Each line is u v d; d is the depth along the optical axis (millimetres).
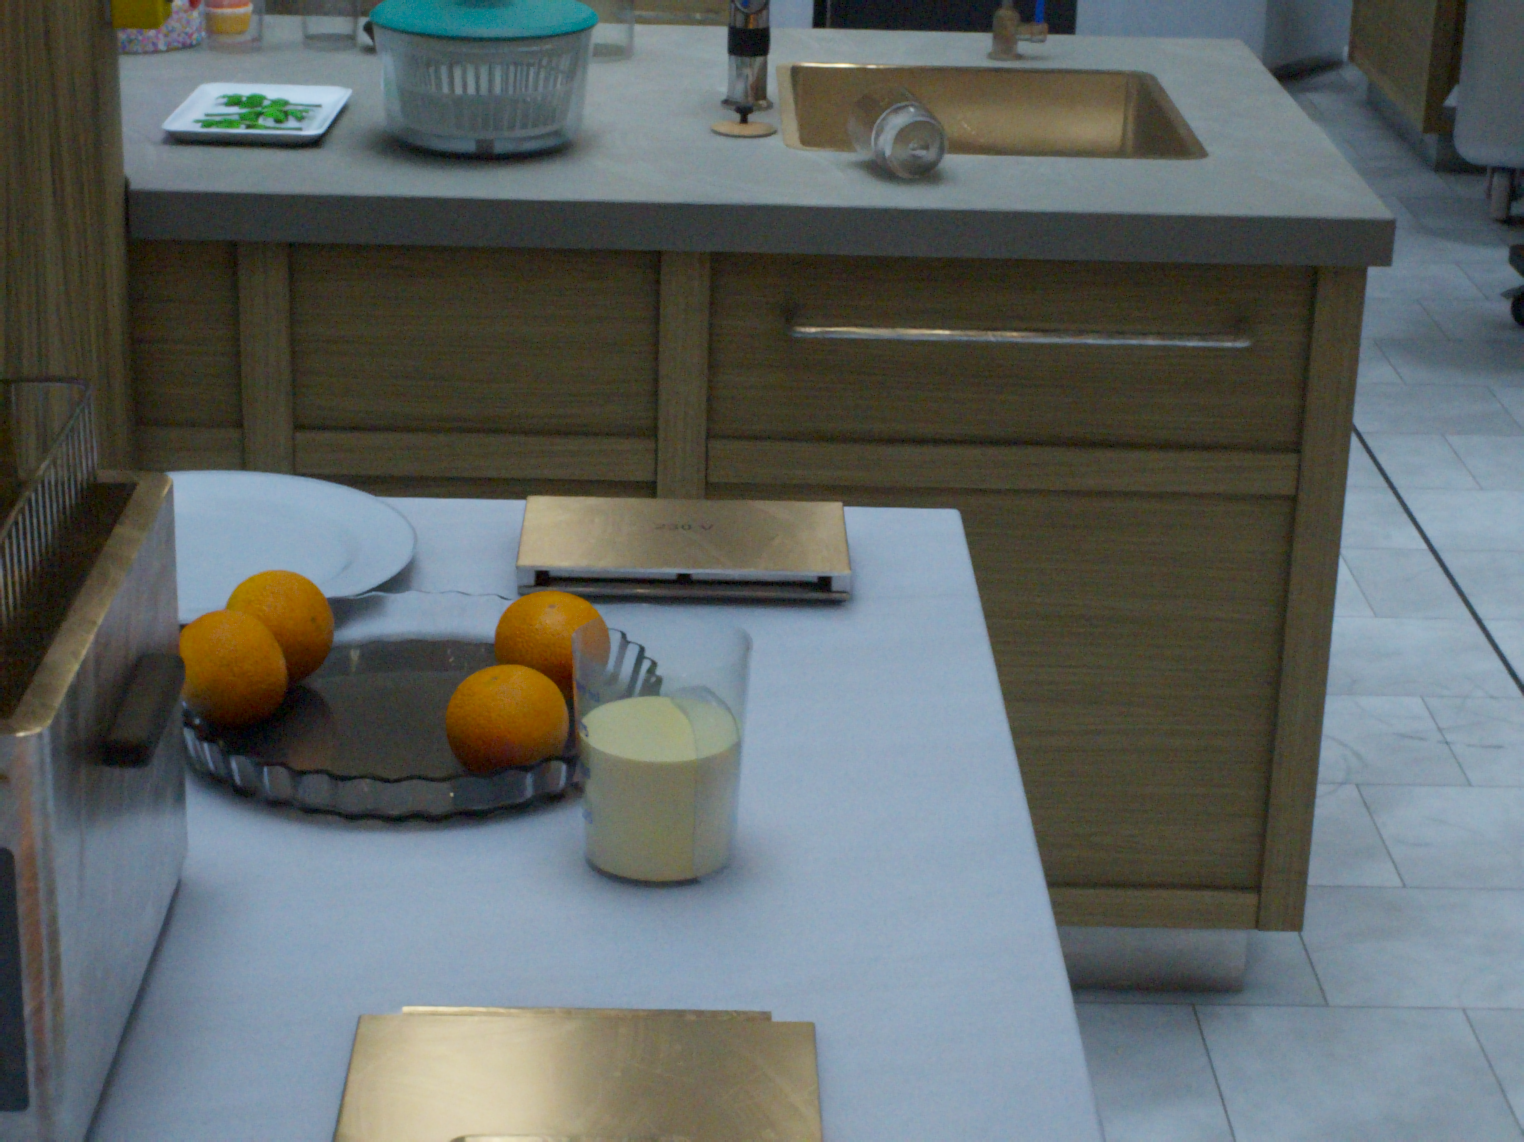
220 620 1696
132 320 3094
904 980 1474
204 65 3590
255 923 1510
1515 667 4360
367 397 3127
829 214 3036
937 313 3109
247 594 1751
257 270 3065
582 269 3086
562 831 1619
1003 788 1687
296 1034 1408
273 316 3081
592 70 3629
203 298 3088
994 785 1690
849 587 1946
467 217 3030
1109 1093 3204
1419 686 4283
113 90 2952
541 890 1553
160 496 1451
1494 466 5221
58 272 2920
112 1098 1350
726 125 3331
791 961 1489
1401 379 5693
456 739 1643
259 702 1695
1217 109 3521
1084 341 3063
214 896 1537
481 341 3109
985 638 1897
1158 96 3576
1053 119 3724
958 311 3108
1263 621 3231
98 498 1474
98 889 1305
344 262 3078
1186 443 3162
